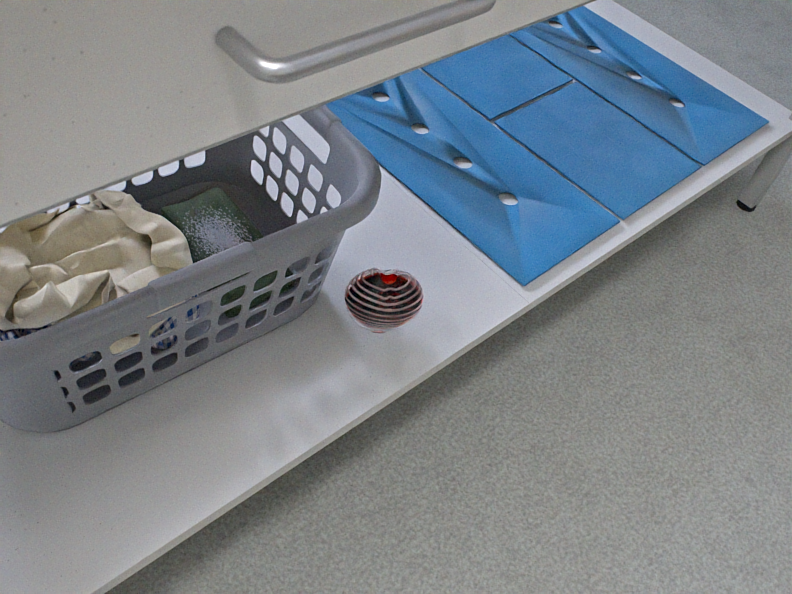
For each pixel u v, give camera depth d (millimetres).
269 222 1094
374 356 985
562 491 1147
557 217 1196
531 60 1481
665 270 1488
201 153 1188
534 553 1078
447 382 1245
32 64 336
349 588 1010
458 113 1336
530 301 1085
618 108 1431
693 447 1231
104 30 348
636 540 1112
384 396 948
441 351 1006
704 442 1240
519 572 1057
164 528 804
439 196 1189
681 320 1408
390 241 1123
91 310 700
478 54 1468
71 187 392
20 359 668
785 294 1492
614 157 1318
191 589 981
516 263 1119
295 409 919
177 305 789
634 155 1330
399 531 1071
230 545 1025
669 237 1553
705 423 1265
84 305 831
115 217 901
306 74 388
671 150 1355
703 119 1433
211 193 1077
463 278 1095
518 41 1535
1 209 373
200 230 1027
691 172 1321
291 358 965
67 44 341
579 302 1401
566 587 1052
